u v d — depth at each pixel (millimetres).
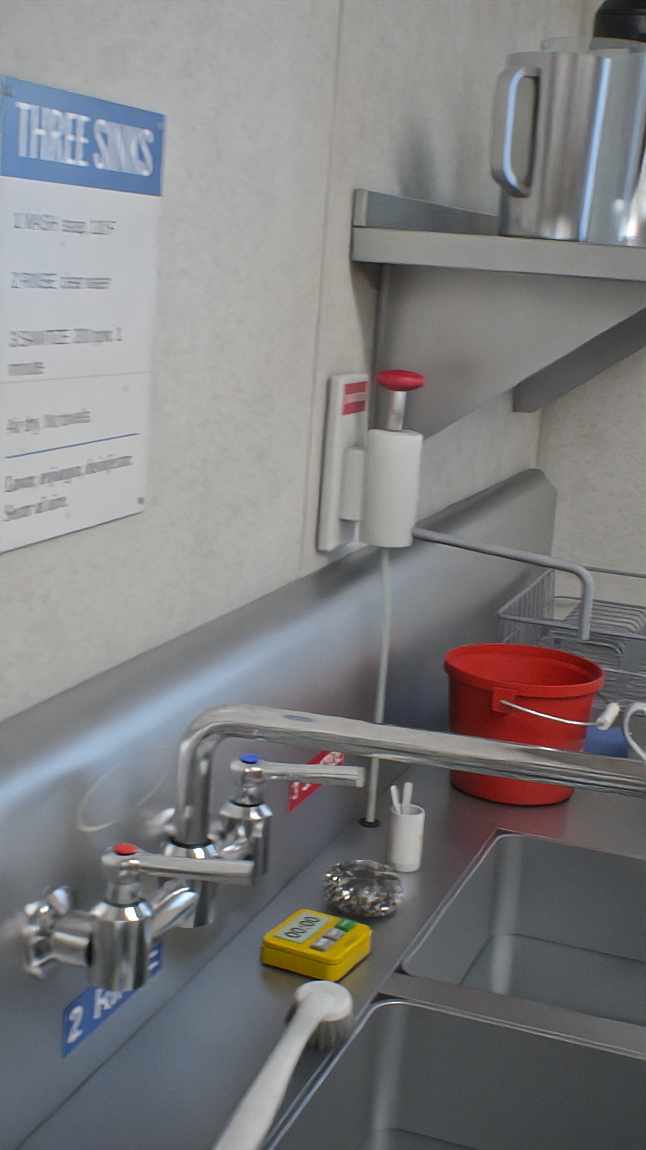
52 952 965
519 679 1788
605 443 2434
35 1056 989
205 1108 1043
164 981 1175
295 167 1331
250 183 1245
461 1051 1205
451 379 1597
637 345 2194
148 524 1155
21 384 948
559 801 1689
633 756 1875
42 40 924
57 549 1028
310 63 1331
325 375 1477
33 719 995
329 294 1450
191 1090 1064
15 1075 967
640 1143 1167
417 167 1660
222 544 1295
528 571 2278
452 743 967
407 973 1266
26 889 946
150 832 1111
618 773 932
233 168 1210
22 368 947
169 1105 1044
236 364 1270
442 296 1585
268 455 1366
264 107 1251
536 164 1487
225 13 1157
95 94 992
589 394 2430
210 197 1177
